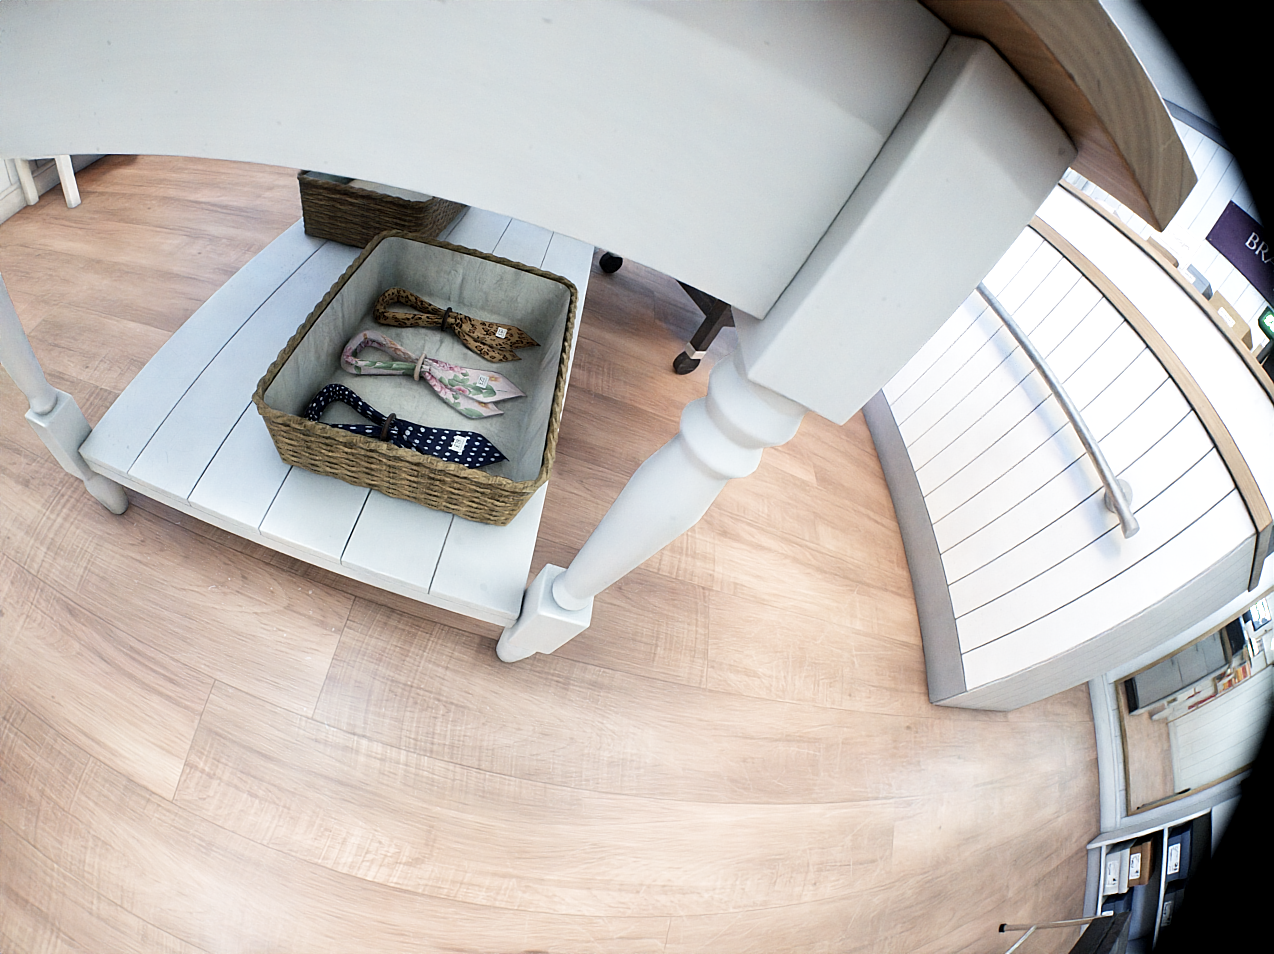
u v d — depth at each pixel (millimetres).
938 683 795
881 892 528
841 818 615
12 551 505
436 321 699
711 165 134
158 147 150
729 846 566
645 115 126
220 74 123
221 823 437
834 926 487
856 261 129
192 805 437
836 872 552
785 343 165
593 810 571
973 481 863
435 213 783
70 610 506
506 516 538
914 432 1117
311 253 774
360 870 457
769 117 114
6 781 331
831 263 135
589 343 1121
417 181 162
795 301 156
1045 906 451
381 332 685
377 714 580
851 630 856
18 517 536
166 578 587
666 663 724
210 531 647
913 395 1145
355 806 504
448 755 573
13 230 889
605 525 342
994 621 697
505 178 156
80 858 328
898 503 1126
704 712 689
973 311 914
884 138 103
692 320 1331
